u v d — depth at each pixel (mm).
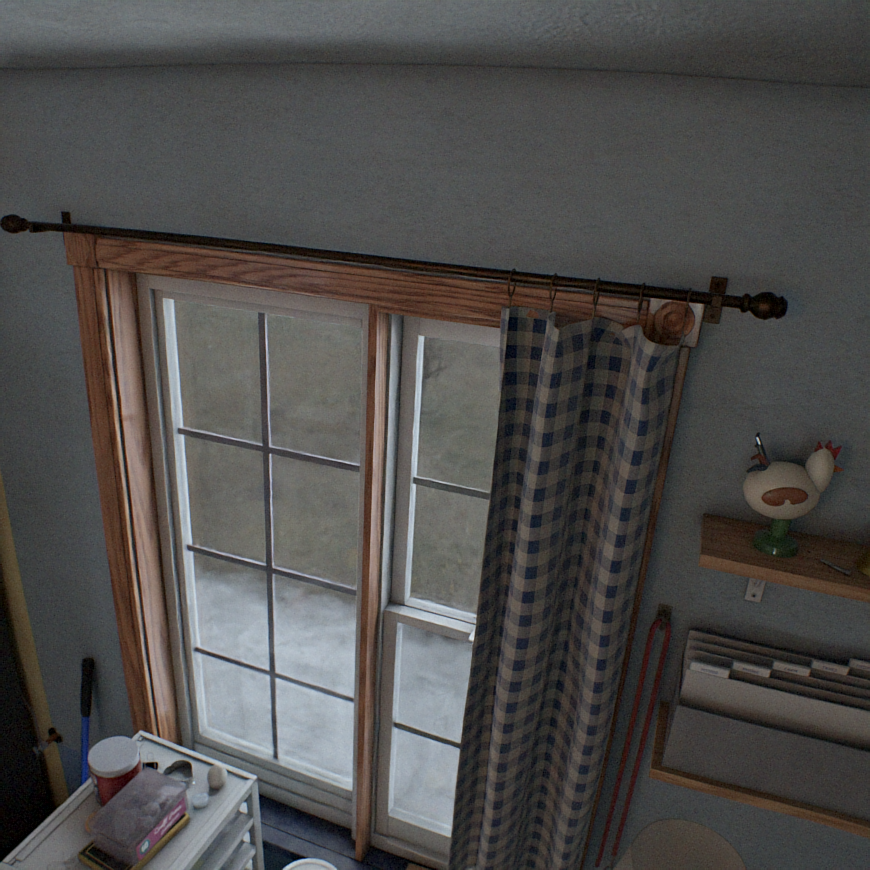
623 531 1013
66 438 1555
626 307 1036
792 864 1269
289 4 637
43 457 1603
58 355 1483
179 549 1672
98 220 1333
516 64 963
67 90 1264
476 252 1103
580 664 1222
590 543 1170
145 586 1642
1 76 1304
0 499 1711
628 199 1002
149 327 1468
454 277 1128
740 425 1051
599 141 990
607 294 1055
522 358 1119
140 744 1613
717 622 1165
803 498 956
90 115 1264
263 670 1729
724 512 1102
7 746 1883
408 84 1055
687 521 1127
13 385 1562
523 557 1079
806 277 955
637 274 1031
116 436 1479
